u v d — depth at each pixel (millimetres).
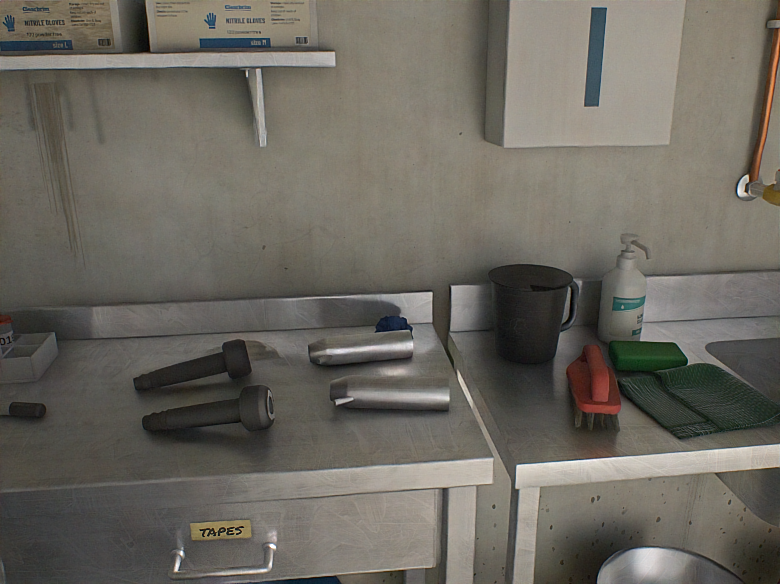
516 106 996
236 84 1052
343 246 1157
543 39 969
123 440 834
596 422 906
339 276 1173
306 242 1147
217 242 1130
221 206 1111
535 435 878
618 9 967
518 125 1006
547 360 1088
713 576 1286
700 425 893
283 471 770
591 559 1446
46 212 1081
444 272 1193
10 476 760
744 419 899
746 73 1139
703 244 1234
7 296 1118
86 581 807
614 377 946
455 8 1052
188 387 971
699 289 1244
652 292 1234
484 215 1168
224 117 1066
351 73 1066
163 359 1064
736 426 884
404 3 1042
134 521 787
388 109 1091
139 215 1100
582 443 858
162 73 1034
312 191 1120
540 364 1084
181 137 1068
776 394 1212
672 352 1057
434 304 1211
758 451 850
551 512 1392
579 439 867
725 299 1257
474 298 1198
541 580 1449
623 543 1442
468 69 1085
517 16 955
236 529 805
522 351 1074
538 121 1007
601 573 1267
